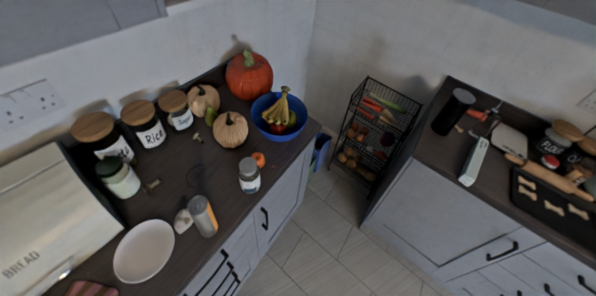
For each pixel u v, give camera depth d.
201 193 0.792
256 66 1.052
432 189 1.123
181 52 0.919
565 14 0.740
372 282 1.517
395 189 1.270
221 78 1.144
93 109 0.748
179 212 0.693
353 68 1.692
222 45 1.079
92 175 0.730
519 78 1.129
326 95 2.004
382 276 1.548
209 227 0.659
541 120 1.146
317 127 1.065
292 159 0.938
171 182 0.804
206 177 0.833
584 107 1.033
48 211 0.554
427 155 1.033
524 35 1.040
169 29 0.838
